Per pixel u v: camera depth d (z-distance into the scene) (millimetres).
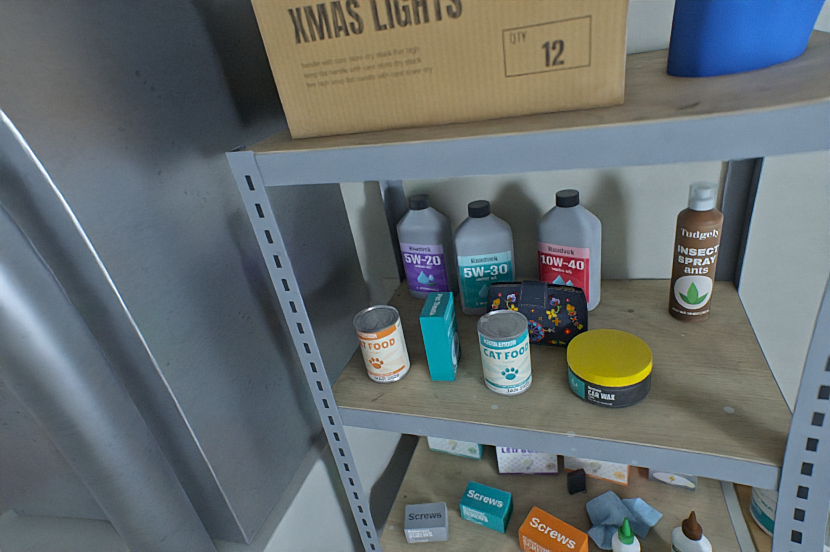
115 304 599
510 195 1010
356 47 570
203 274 709
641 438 670
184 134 676
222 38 741
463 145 527
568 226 870
